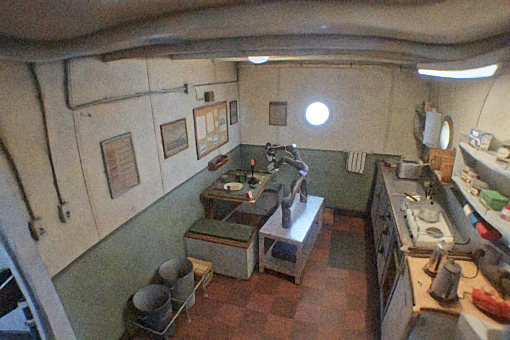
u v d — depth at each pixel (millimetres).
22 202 1218
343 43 1213
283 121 3896
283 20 625
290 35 1273
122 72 1853
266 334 2239
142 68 2047
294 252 2901
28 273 1275
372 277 2850
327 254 3252
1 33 885
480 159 1442
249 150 4232
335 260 3139
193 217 3064
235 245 2725
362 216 4009
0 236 1190
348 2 563
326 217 3999
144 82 2093
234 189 3264
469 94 1967
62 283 1466
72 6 503
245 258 2743
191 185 2949
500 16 497
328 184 4026
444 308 1337
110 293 1914
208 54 2258
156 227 2436
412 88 3231
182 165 2740
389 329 1770
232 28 677
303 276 2909
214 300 2611
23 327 2108
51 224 1400
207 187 3318
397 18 539
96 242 1781
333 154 3849
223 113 3514
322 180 4033
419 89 3203
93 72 1596
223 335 2229
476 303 1341
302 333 2233
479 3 496
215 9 661
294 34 1262
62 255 1479
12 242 1202
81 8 511
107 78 1727
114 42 782
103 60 1645
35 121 1242
